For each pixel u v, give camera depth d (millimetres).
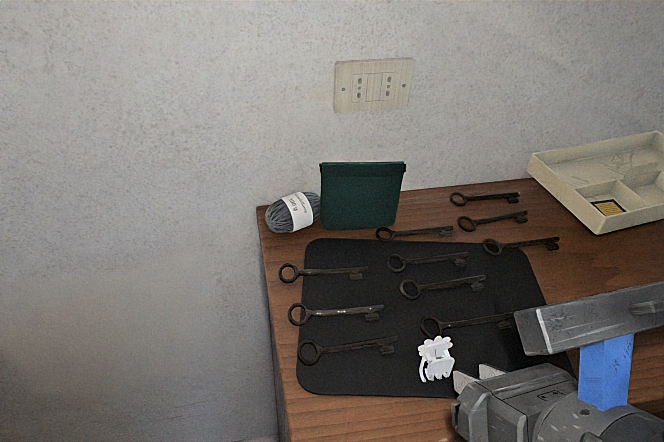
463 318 654
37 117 659
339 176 717
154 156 735
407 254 742
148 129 705
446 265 727
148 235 830
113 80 649
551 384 419
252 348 1102
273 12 635
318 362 595
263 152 771
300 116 743
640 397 580
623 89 842
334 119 759
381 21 673
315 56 686
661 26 775
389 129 793
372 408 557
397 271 706
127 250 842
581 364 348
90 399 1098
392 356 605
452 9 684
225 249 888
